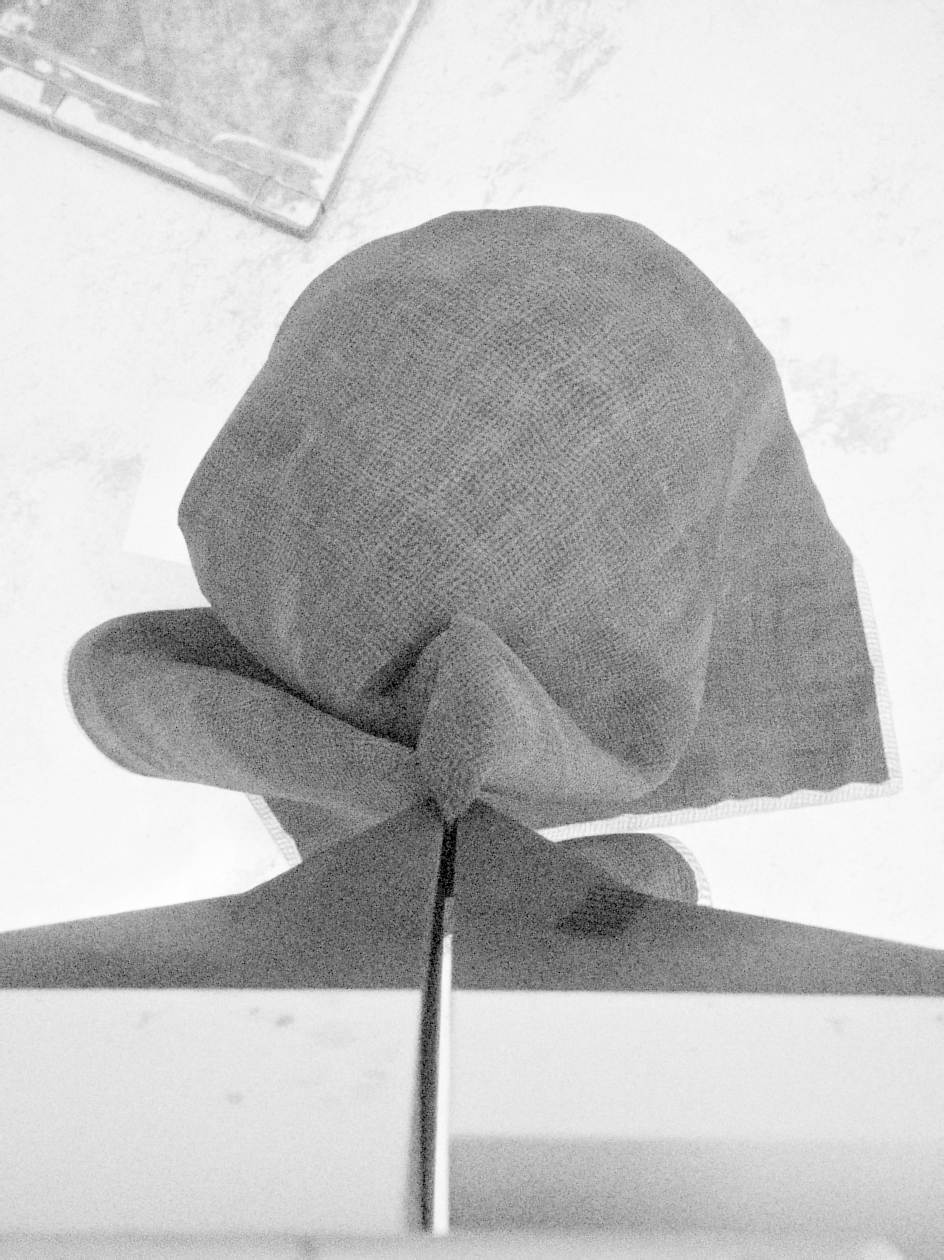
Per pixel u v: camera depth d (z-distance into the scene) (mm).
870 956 64
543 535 145
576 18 266
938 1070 50
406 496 146
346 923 69
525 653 154
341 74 253
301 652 151
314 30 254
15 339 251
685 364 160
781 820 243
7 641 241
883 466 254
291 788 148
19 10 252
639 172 262
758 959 63
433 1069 74
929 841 243
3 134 257
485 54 264
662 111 264
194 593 244
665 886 146
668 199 261
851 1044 52
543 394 148
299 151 251
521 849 92
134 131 250
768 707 245
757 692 245
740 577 240
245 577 166
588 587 149
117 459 248
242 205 250
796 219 262
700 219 261
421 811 109
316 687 149
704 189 262
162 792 238
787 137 264
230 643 231
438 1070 88
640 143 263
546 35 265
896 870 242
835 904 241
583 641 154
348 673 139
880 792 243
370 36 255
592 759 144
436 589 140
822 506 235
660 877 146
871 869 242
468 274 152
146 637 219
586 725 168
